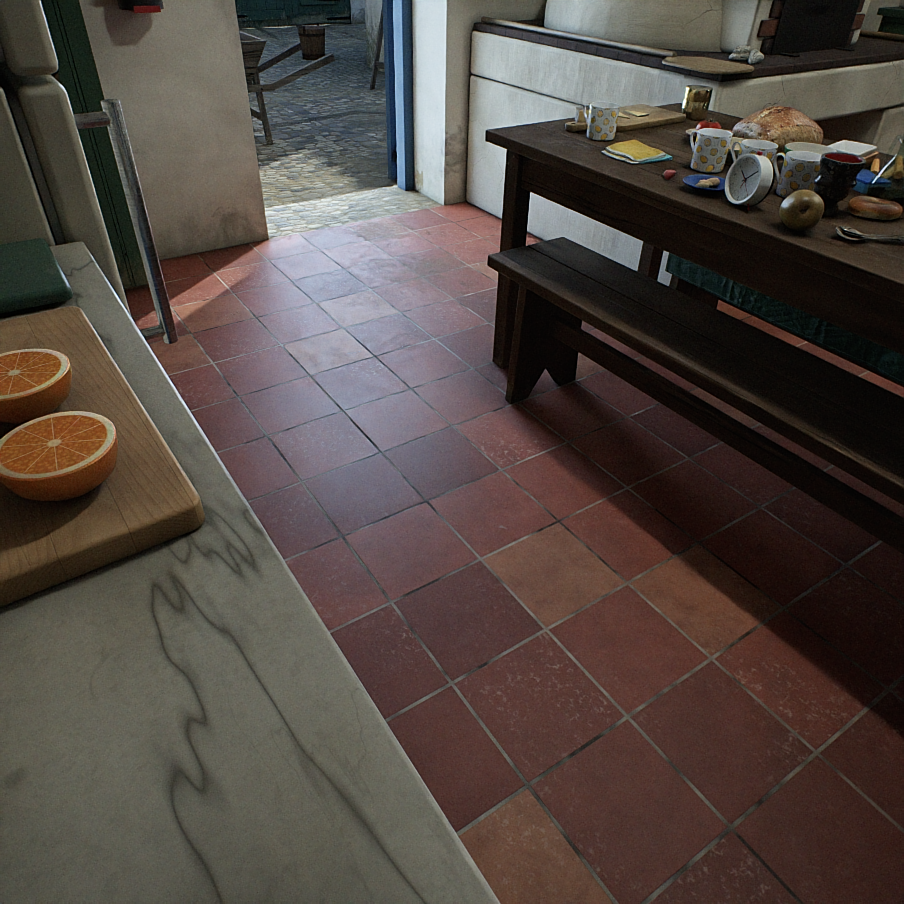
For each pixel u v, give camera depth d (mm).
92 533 438
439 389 2285
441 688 1397
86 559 433
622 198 1724
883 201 1466
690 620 1549
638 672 1438
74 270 808
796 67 2516
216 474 520
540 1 3453
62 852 310
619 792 1238
